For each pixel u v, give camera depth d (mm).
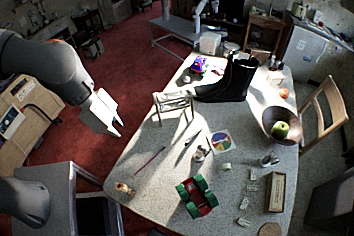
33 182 494
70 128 1646
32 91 1042
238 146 630
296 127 608
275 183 477
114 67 2329
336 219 533
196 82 887
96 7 3265
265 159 535
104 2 3218
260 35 1982
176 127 710
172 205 505
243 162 585
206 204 434
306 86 1864
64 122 1708
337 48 1211
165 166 600
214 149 626
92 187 1225
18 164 982
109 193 536
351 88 1151
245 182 534
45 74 268
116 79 2131
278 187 466
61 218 452
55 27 2278
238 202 490
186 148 643
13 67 222
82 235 765
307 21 1416
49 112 1277
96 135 1572
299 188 1069
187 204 426
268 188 490
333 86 695
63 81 307
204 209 454
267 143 625
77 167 659
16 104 911
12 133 844
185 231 444
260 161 567
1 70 208
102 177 1287
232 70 635
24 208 351
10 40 205
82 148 1478
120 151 1448
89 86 386
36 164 1346
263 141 633
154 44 2693
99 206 910
